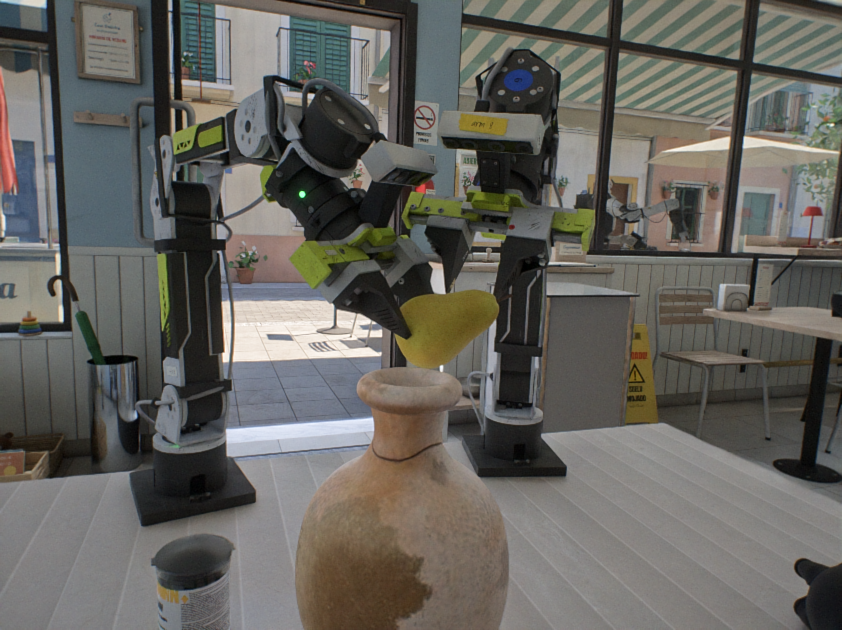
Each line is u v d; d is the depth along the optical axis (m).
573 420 2.206
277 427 3.164
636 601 0.611
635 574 0.659
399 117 2.997
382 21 2.986
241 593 0.600
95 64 2.480
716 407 3.842
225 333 5.742
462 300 0.506
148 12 2.526
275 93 0.517
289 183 0.535
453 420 3.310
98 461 2.502
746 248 3.805
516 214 0.549
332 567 0.402
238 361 4.618
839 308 2.777
